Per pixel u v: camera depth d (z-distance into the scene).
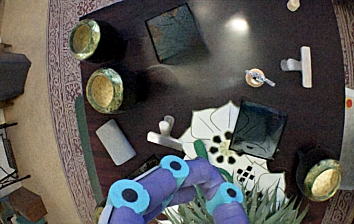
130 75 0.330
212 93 0.369
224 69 0.353
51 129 1.385
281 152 0.348
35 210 1.591
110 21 0.402
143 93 0.412
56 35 1.190
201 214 0.307
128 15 0.386
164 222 0.467
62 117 1.303
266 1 0.296
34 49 1.306
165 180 0.079
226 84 0.357
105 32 0.315
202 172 0.095
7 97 1.262
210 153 0.393
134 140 0.442
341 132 0.295
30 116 1.467
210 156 0.394
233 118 0.365
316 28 0.274
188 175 0.090
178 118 0.399
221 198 0.095
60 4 1.133
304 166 0.262
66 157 1.377
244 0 0.310
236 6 0.318
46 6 1.190
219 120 0.374
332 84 0.287
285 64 0.313
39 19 1.237
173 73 0.384
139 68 0.403
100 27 0.307
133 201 0.064
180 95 0.389
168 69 0.385
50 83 1.287
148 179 0.076
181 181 0.087
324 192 0.248
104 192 0.510
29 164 1.646
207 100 0.374
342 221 0.811
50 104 1.326
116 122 0.447
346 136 0.561
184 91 0.385
